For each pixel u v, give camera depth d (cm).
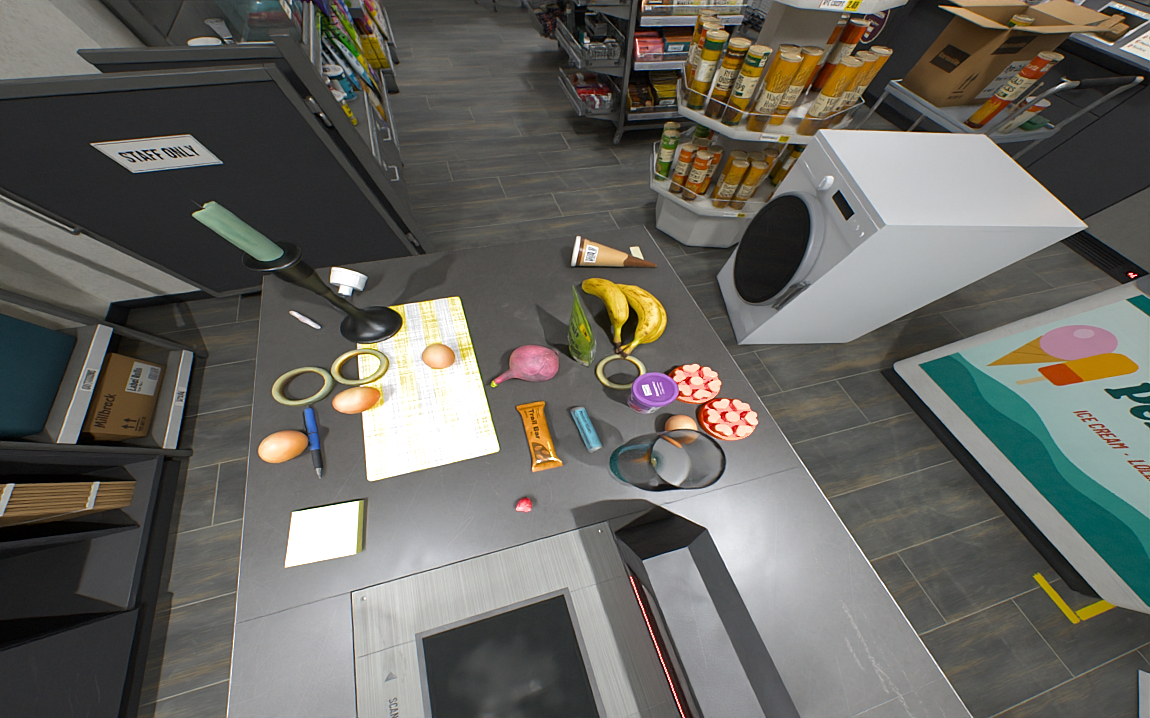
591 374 49.2
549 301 55.3
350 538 36.8
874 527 124.3
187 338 146.7
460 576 36.5
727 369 50.8
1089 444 99.9
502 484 41.2
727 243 187.2
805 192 107.0
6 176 87.2
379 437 42.9
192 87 81.9
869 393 151.6
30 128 80.3
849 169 92.5
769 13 115.0
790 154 152.0
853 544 40.1
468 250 59.9
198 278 132.6
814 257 104.6
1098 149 186.2
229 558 109.2
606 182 216.4
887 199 86.7
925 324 173.0
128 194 98.9
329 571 36.0
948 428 135.3
